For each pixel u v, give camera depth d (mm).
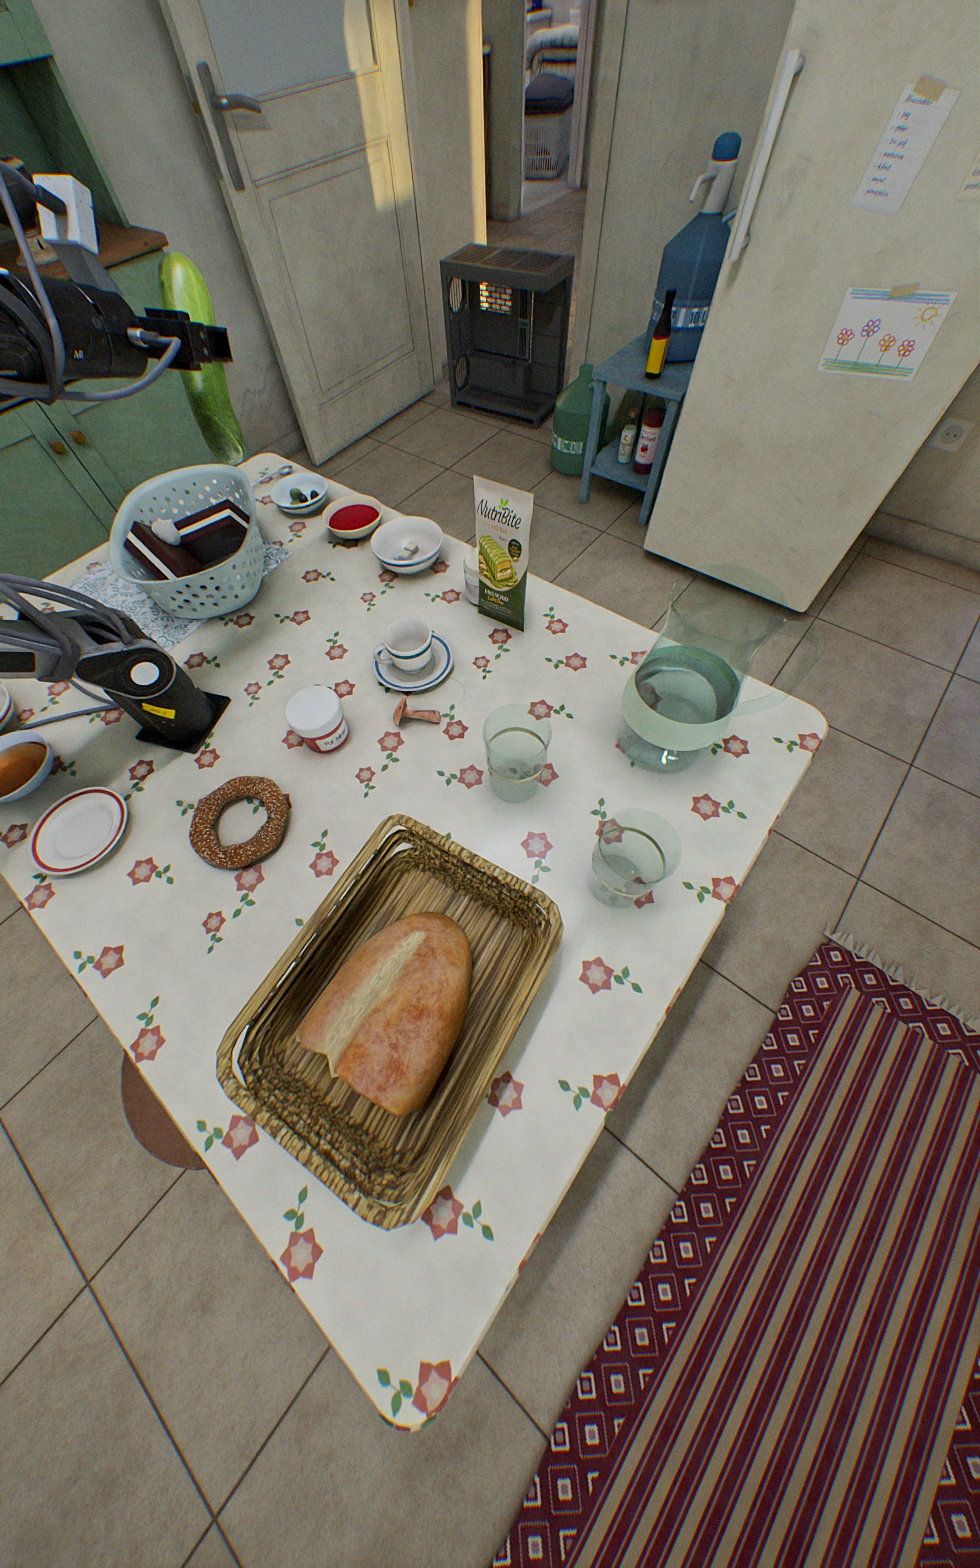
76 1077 1093
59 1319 897
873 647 1562
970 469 1544
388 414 2465
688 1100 1002
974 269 913
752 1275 863
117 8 1336
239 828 538
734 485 1431
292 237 1757
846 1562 709
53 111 1247
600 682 608
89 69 1353
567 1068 407
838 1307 837
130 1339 878
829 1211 898
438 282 2470
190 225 1675
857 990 1074
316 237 1817
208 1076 420
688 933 454
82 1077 1092
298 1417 819
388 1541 750
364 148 1794
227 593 672
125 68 1399
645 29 1352
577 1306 863
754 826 502
